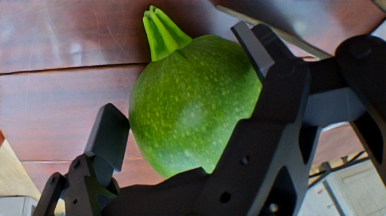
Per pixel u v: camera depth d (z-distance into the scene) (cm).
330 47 13.2
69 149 23.9
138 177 28.8
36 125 21.2
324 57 5.4
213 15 12.8
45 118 20.4
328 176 84.7
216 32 13.6
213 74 8.7
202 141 8.6
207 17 12.9
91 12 13.3
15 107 19.5
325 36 12.5
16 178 134.8
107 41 14.7
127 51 15.1
